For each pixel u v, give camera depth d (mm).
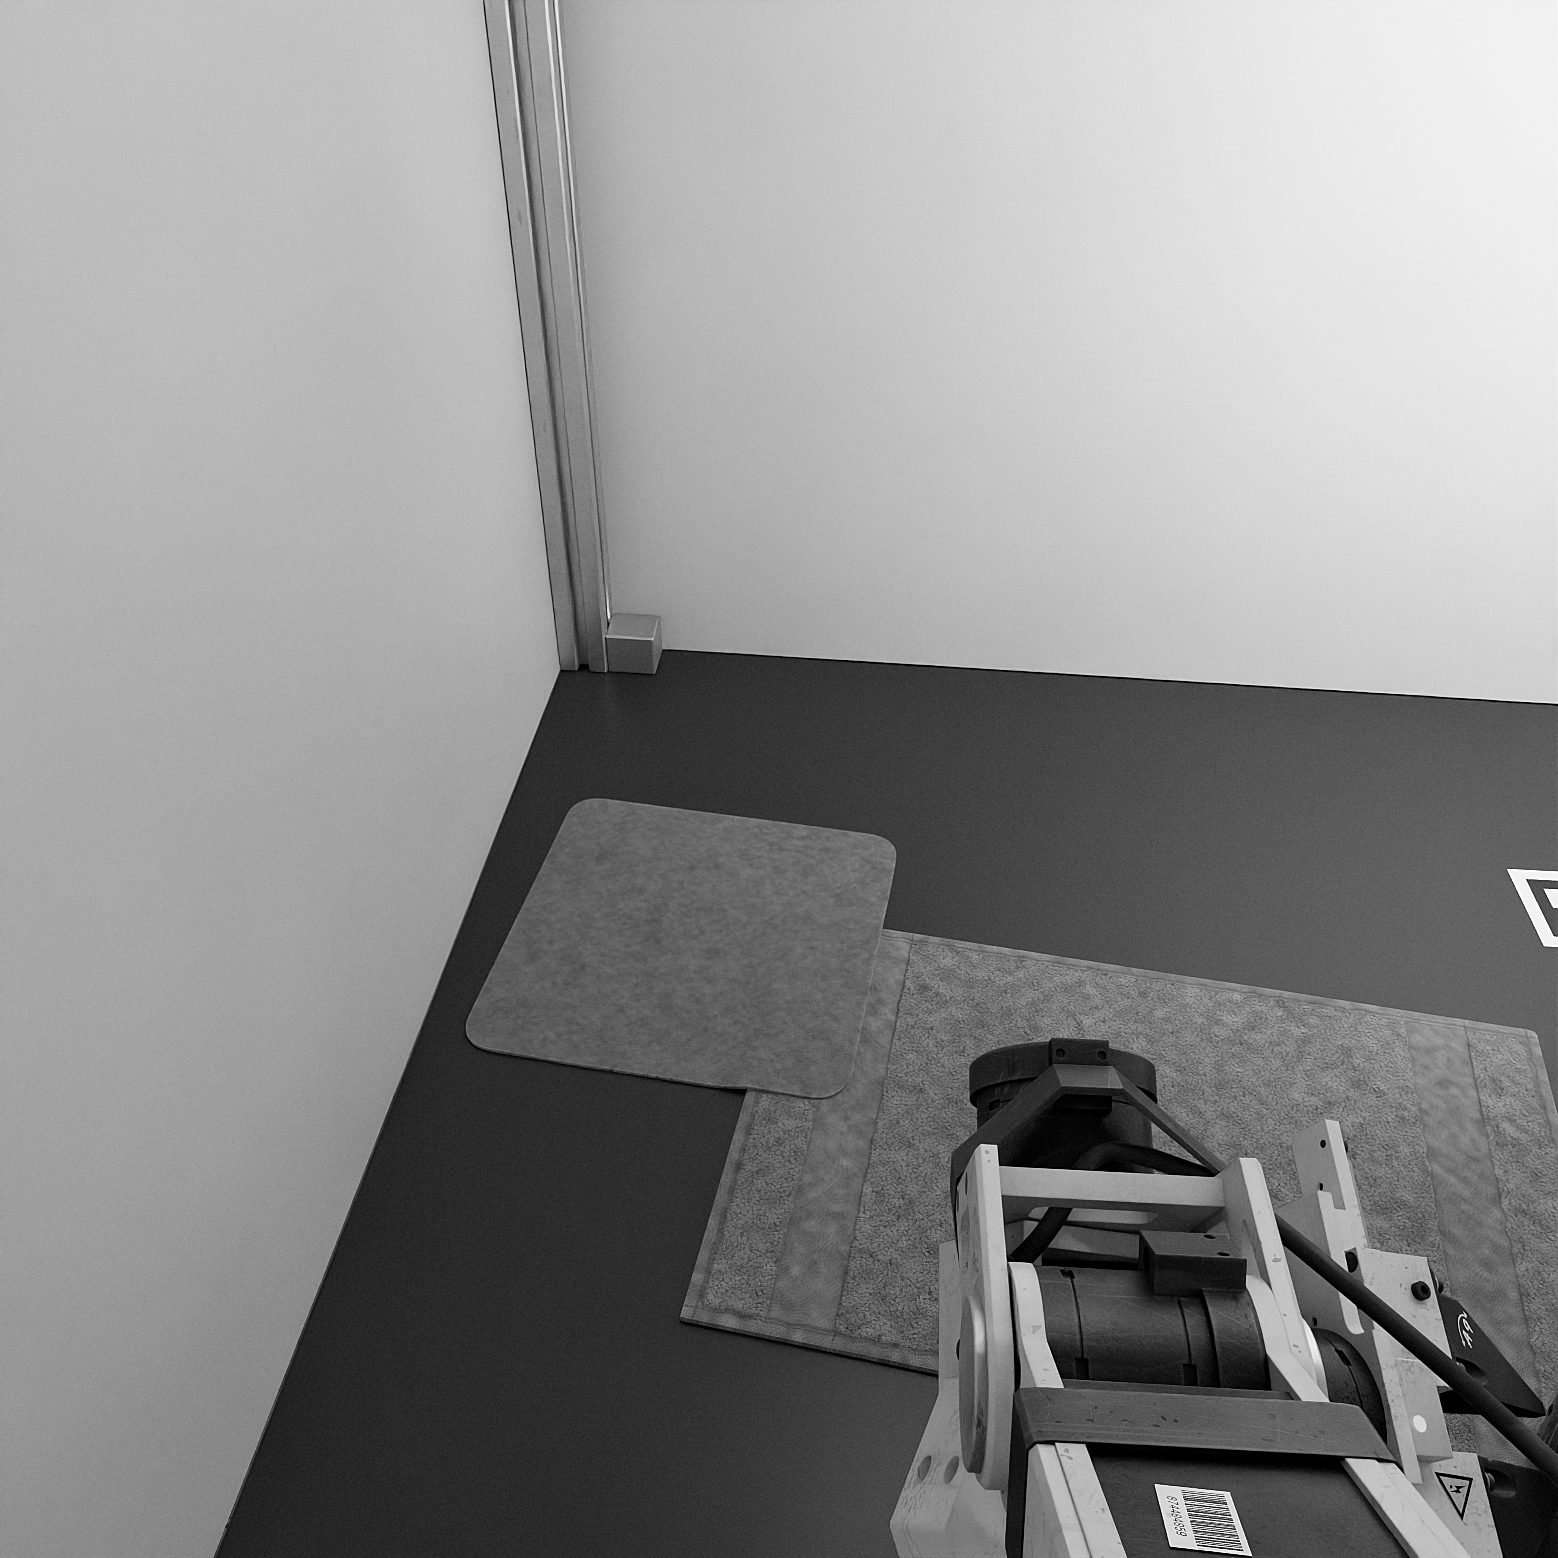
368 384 712
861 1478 654
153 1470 566
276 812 638
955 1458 402
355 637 718
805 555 1114
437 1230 755
